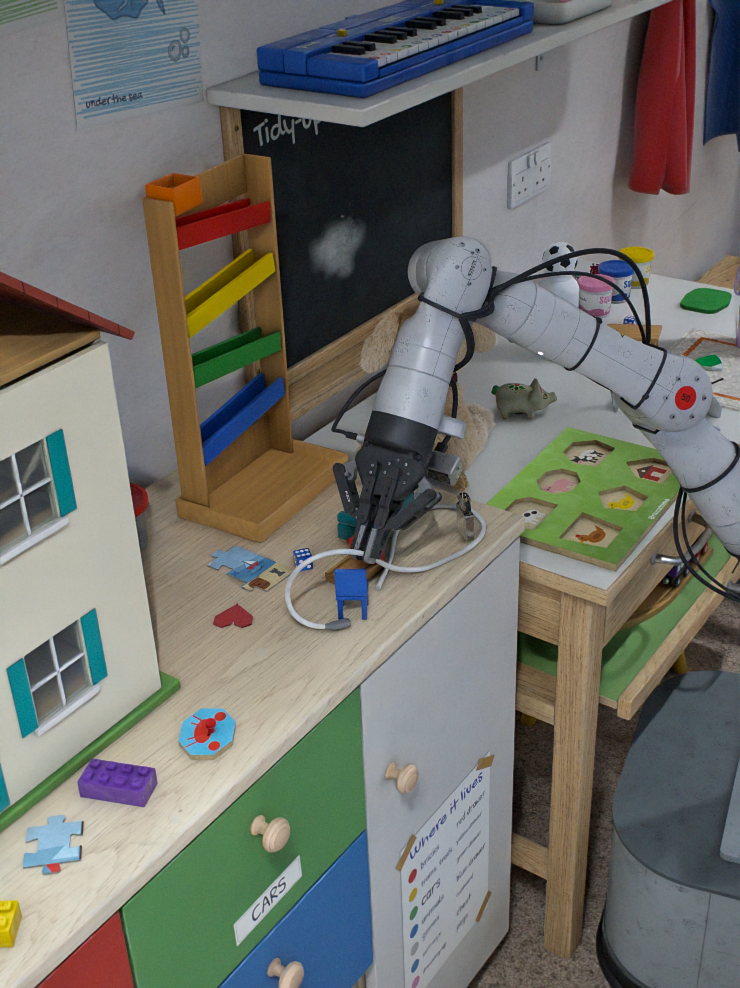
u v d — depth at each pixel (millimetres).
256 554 1483
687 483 1565
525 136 2249
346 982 1482
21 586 1063
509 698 1658
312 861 1330
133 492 1501
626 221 2716
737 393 1962
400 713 1406
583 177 2486
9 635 1067
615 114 2527
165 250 1377
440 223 2073
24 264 1396
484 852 1732
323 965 1419
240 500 1579
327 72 1484
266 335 1603
